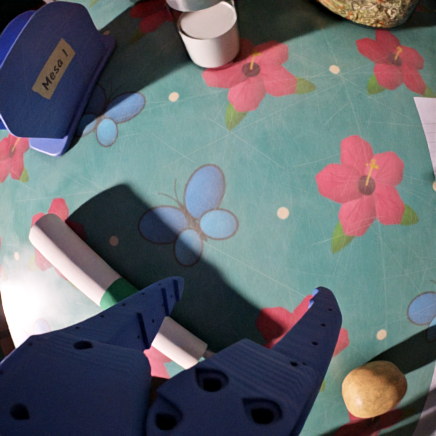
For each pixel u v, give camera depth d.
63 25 0.132
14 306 0.207
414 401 0.147
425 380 0.147
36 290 0.201
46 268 0.199
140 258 0.185
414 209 0.157
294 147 0.171
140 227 0.186
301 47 0.172
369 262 0.161
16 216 0.208
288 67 0.173
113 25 0.198
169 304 0.098
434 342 0.148
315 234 0.168
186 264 0.180
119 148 0.191
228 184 0.177
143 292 0.090
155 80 0.188
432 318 0.150
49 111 0.164
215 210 0.178
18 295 0.206
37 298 0.201
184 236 0.181
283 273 0.170
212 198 0.179
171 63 0.187
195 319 0.178
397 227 0.159
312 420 0.162
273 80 0.174
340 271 0.164
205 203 0.179
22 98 0.133
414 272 0.155
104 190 0.191
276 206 0.172
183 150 0.183
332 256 0.165
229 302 0.175
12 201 0.209
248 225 0.174
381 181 0.161
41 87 0.145
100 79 0.197
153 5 0.193
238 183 0.176
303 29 0.172
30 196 0.205
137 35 0.193
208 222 0.178
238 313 0.174
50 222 0.170
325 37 0.169
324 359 0.053
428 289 0.152
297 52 0.172
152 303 0.085
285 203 0.171
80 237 0.194
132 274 0.186
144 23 0.193
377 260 0.160
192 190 0.181
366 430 0.153
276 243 0.171
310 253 0.168
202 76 0.182
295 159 0.171
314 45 0.170
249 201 0.175
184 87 0.184
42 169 0.203
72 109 0.188
